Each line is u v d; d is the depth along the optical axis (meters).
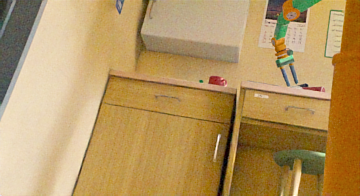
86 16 1.552
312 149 1.858
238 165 2.013
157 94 1.775
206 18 2.130
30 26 1.193
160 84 1.835
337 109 1.199
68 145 1.582
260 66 2.215
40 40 1.261
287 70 2.188
